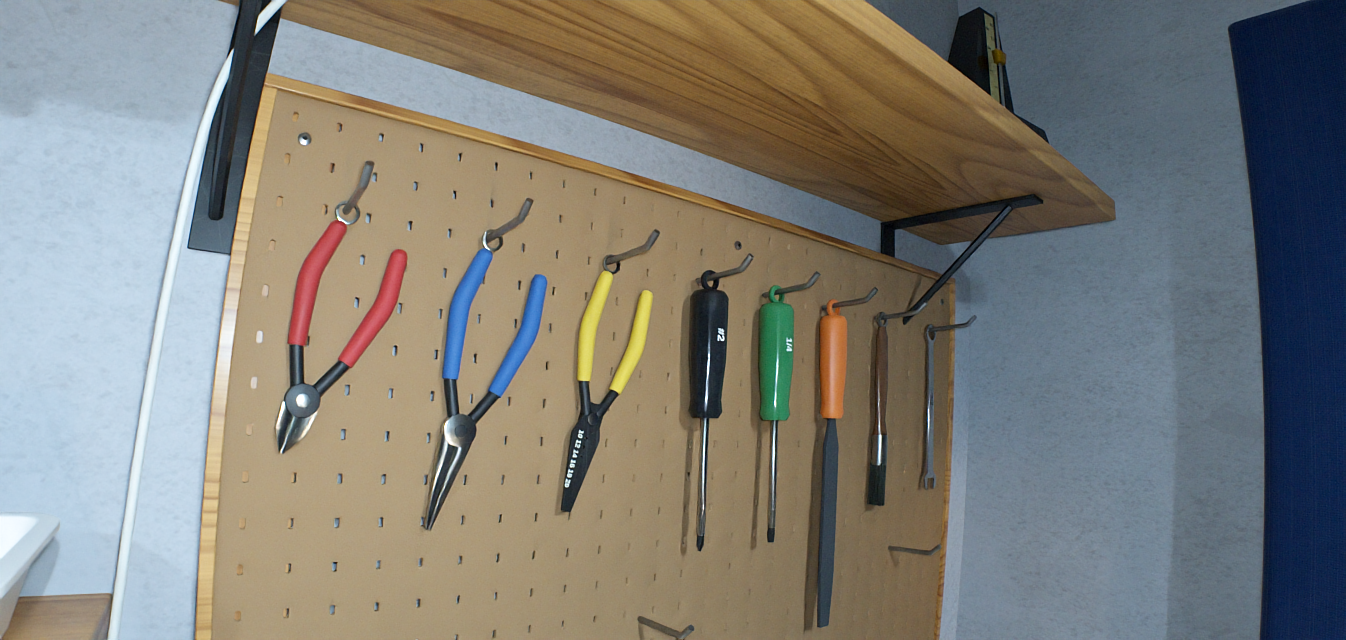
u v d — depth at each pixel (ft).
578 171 1.474
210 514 0.974
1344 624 1.441
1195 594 1.876
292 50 1.171
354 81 1.247
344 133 1.159
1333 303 1.563
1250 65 1.782
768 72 1.315
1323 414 1.556
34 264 0.901
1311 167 1.632
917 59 1.232
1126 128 2.248
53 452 0.904
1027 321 2.516
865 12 1.130
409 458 1.205
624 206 1.547
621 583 1.479
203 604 0.953
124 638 0.943
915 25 2.631
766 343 1.725
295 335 1.056
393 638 1.156
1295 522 1.577
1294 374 1.628
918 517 2.256
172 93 1.037
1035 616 2.306
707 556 1.642
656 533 1.549
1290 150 1.680
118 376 0.972
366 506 1.148
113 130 0.978
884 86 1.325
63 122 0.930
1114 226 2.263
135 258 0.996
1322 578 1.502
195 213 1.050
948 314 2.453
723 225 1.741
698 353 1.568
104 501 0.945
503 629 1.294
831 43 1.178
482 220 1.326
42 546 0.685
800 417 1.894
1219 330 1.931
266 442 1.050
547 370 1.400
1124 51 2.266
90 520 0.929
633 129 1.677
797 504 1.860
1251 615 1.736
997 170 1.722
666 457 1.581
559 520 1.394
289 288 1.089
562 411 1.416
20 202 0.891
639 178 1.563
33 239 0.901
